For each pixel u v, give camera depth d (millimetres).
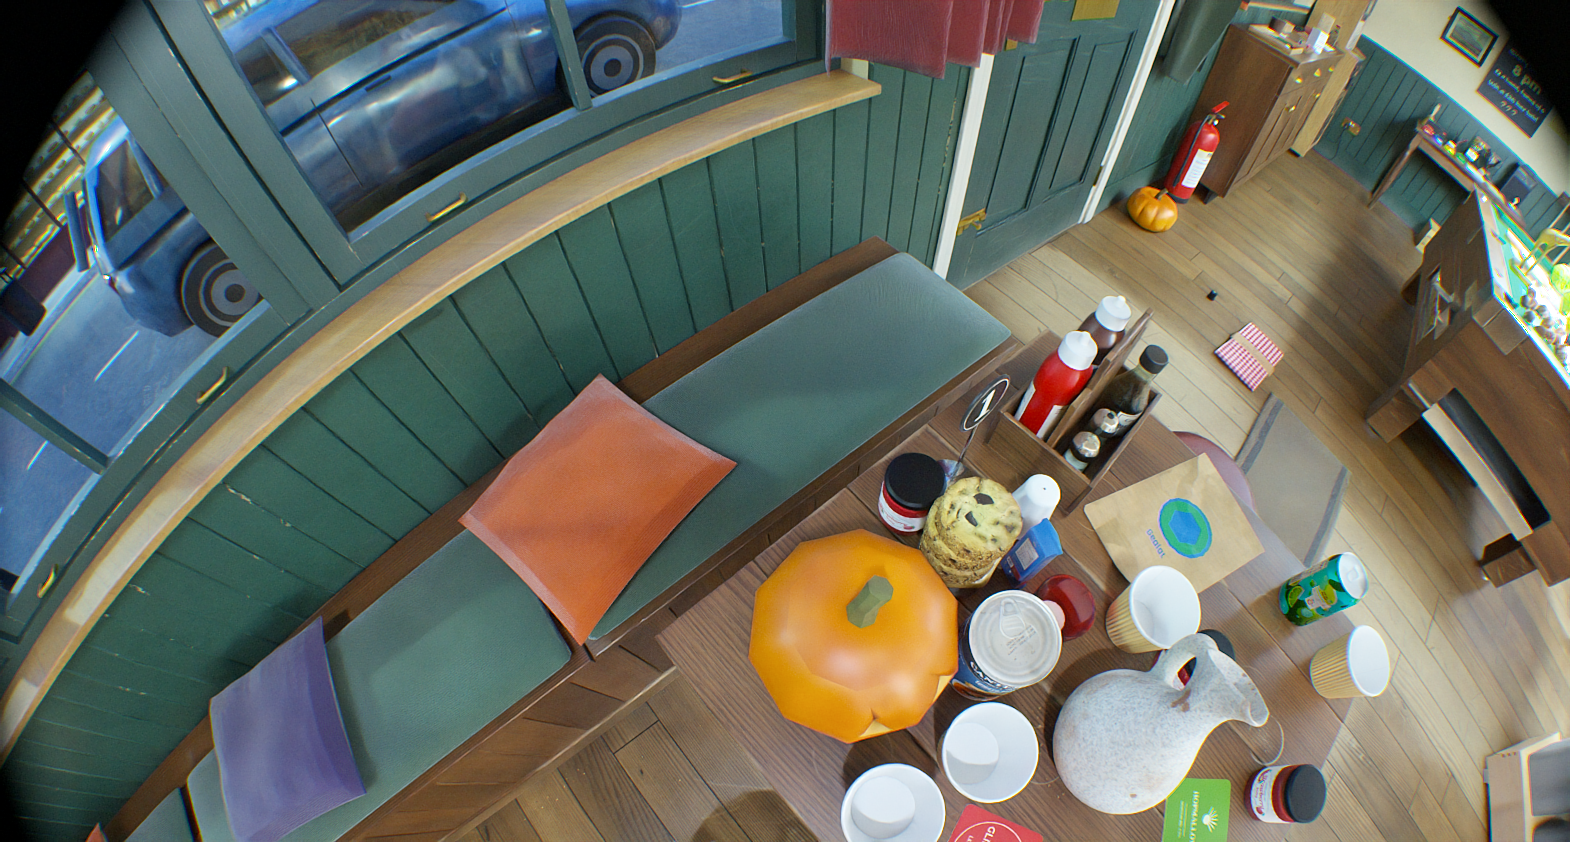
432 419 810
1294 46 1381
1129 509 633
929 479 565
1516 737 975
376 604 812
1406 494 1441
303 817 589
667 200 825
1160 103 1637
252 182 413
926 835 436
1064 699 540
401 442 790
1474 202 1230
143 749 627
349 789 615
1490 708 1049
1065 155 1539
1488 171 1626
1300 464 1491
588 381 1013
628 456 814
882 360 1006
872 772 444
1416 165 2108
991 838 481
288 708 633
